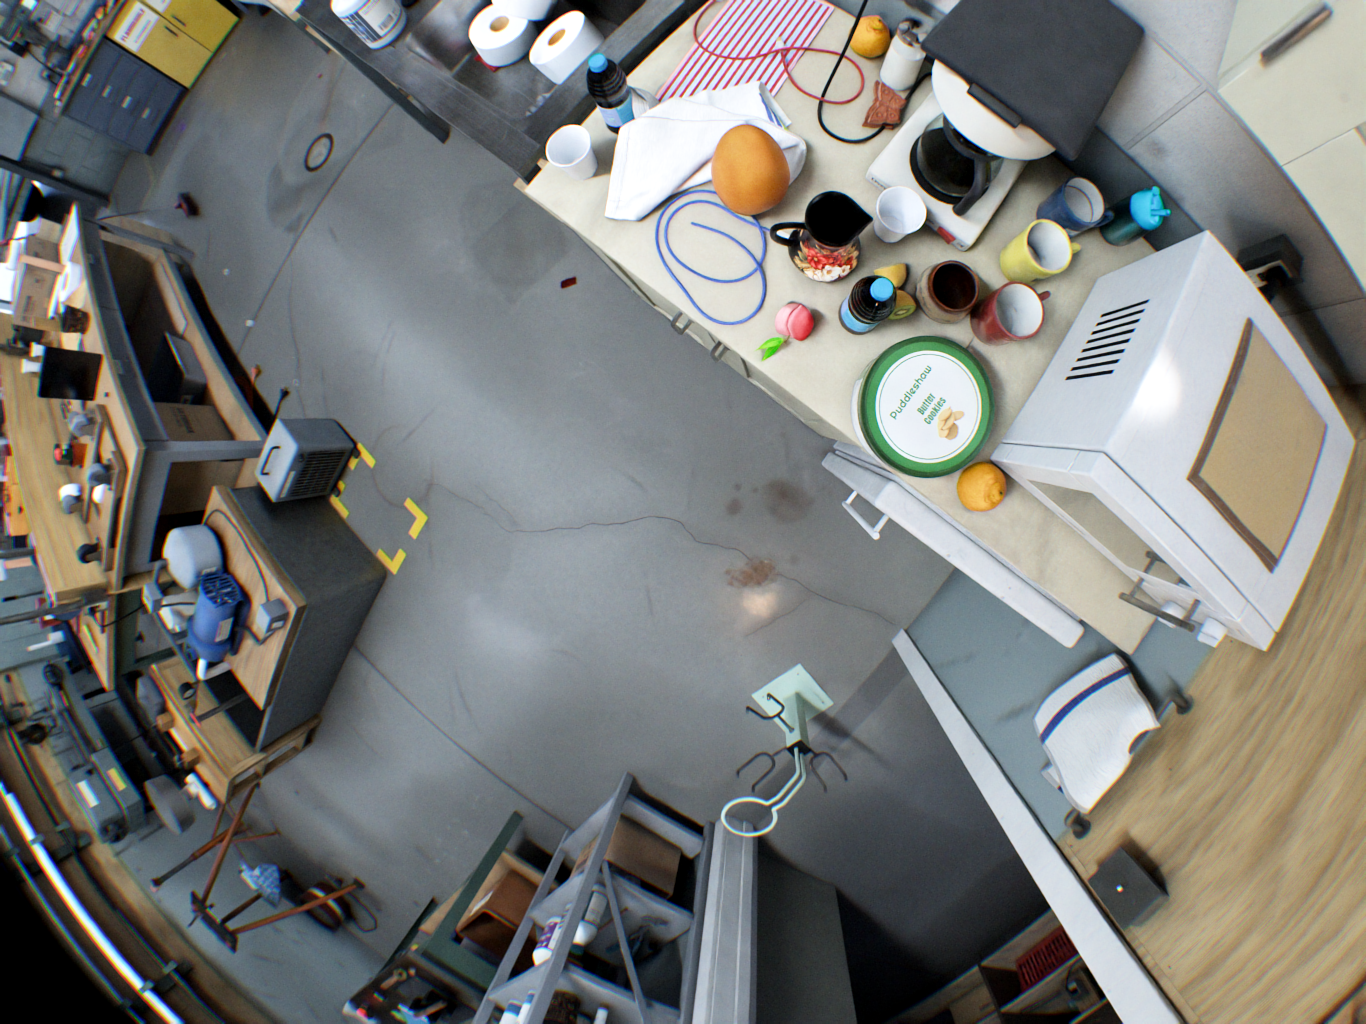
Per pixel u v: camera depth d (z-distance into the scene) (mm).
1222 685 512
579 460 1617
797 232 683
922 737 1555
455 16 870
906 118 764
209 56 1727
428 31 840
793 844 1519
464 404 1627
